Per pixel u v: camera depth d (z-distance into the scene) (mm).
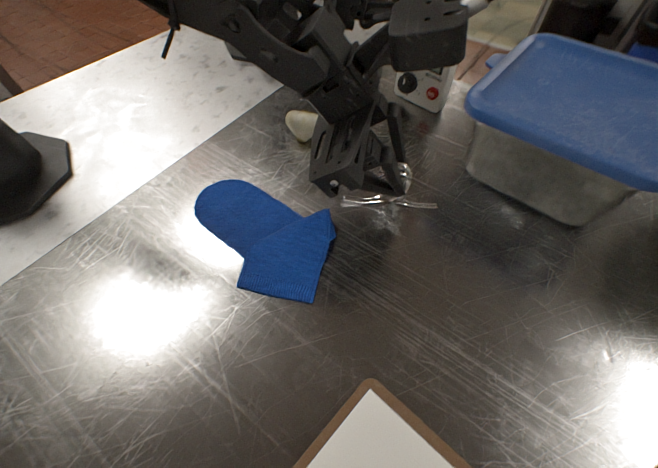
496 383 275
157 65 704
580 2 1615
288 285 326
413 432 253
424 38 199
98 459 252
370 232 363
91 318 316
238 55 701
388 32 207
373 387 273
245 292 327
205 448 254
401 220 371
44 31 2631
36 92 659
